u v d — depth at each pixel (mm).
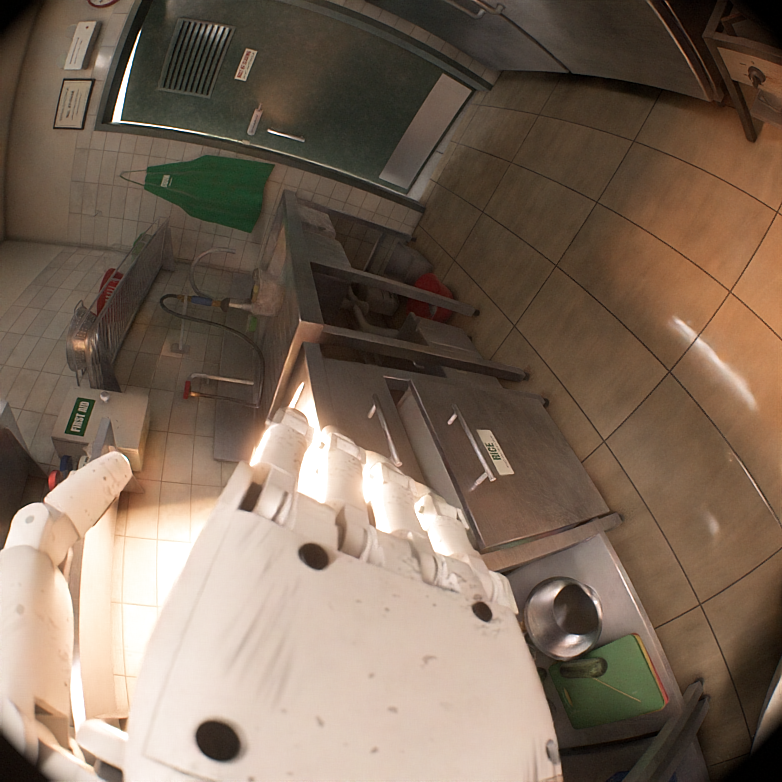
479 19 848
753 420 553
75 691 272
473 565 89
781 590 361
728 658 410
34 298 1097
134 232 1617
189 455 1051
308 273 1027
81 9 546
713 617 507
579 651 617
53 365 966
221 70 1329
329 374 729
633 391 894
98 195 1370
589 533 726
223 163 1519
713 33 250
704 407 687
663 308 819
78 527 59
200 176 1516
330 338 895
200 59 1224
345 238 2102
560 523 691
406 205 2042
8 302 987
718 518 592
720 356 654
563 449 937
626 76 695
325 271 1214
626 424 901
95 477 69
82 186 1287
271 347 1158
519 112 1381
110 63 886
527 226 1337
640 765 266
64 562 52
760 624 375
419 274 1932
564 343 1145
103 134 1151
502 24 812
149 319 1401
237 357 1476
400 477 122
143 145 1302
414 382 853
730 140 536
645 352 869
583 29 582
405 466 629
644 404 856
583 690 591
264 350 1292
